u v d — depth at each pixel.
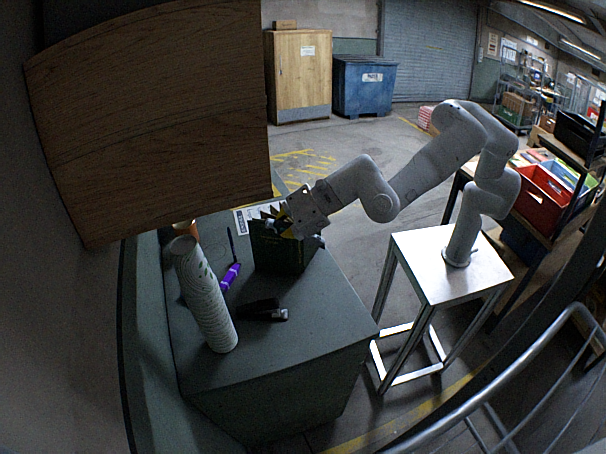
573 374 1.292
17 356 0.137
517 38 5.016
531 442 1.039
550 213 1.075
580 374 1.268
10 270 0.163
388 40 4.382
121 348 0.390
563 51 5.545
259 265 0.906
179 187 0.372
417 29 4.365
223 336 0.665
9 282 0.158
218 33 0.268
